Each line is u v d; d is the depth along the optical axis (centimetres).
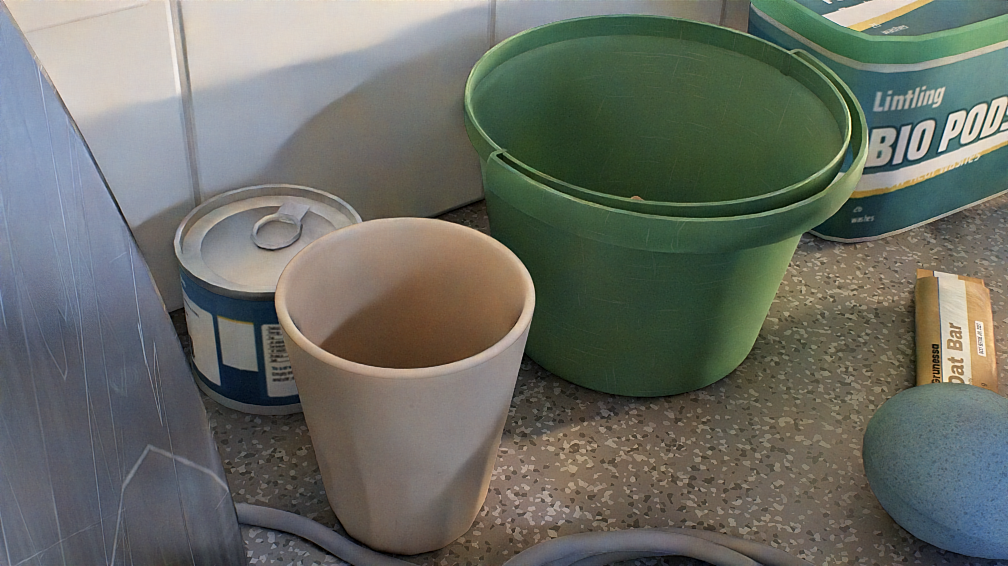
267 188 53.5
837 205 47.4
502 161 46.8
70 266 29.8
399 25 55.7
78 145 28.8
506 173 46.4
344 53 54.8
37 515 31.8
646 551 45.9
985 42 57.6
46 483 31.6
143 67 49.5
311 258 43.8
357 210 59.9
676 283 48.1
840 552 47.1
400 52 56.5
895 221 62.8
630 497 48.8
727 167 58.3
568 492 48.9
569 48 56.7
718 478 49.8
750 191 57.6
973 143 62.3
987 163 64.1
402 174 60.4
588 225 45.3
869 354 56.2
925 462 44.4
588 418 52.2
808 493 49.4
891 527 48.2
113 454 32.8
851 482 50.0
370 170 59.1
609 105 58.6
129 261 31.0
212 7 49.9
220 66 51.5
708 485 49.5
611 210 44.8
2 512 31.0
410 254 45.7
